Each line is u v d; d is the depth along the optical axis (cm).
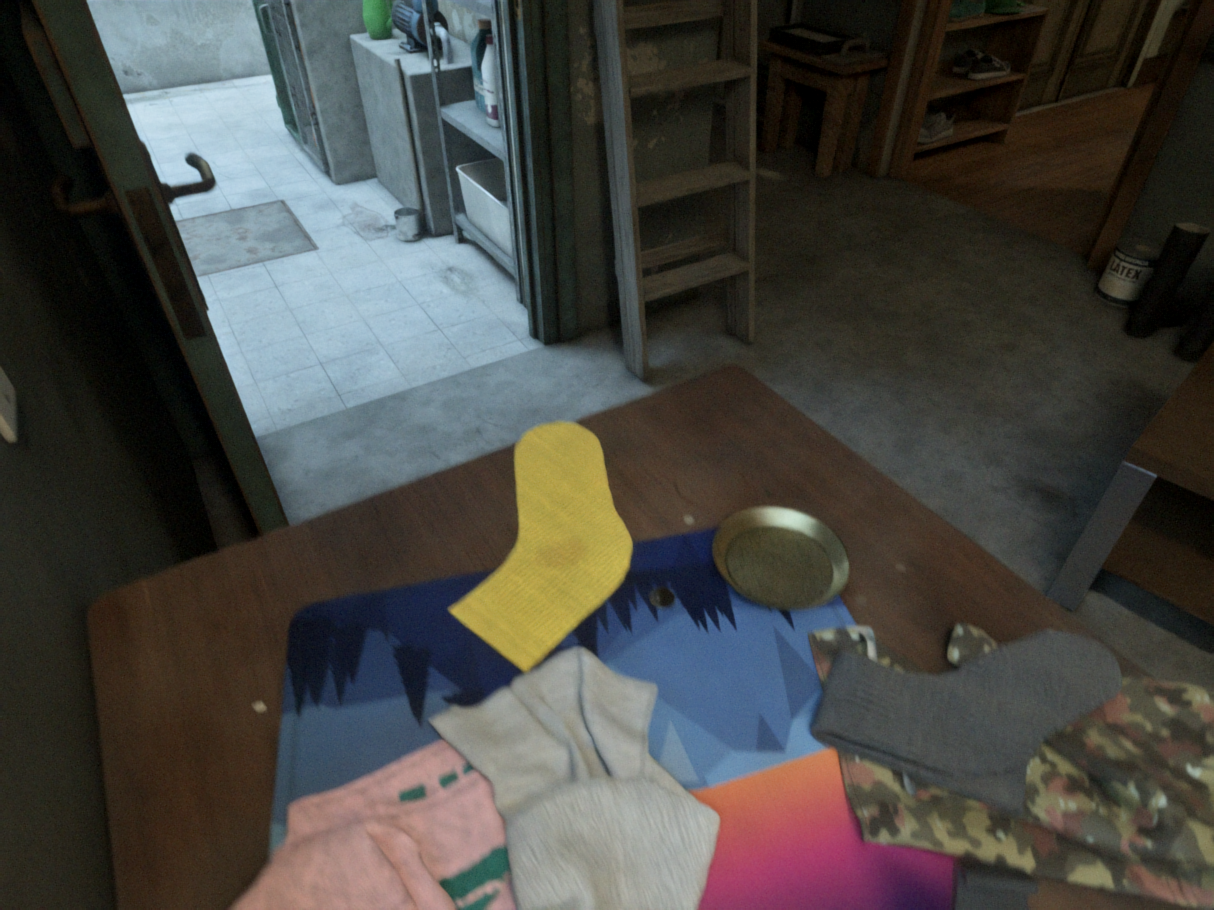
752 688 53.2
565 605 58.2
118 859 44.9
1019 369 239.8
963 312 266.8
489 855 43.2
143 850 45.3
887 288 280.1
